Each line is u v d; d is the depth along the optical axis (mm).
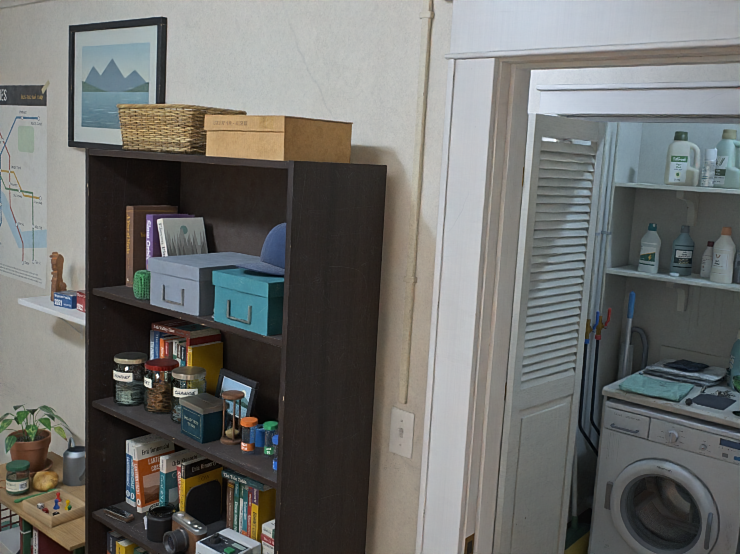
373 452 1963
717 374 3616
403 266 1855
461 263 1726
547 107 3161
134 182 2197
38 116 2916
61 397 2972
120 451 2282
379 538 1973
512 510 3047
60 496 2555
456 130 1707
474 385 1751
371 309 1837
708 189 3453
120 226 2182
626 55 1472
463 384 1747
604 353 3947
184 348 2160
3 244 3180
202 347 2158
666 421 3255
